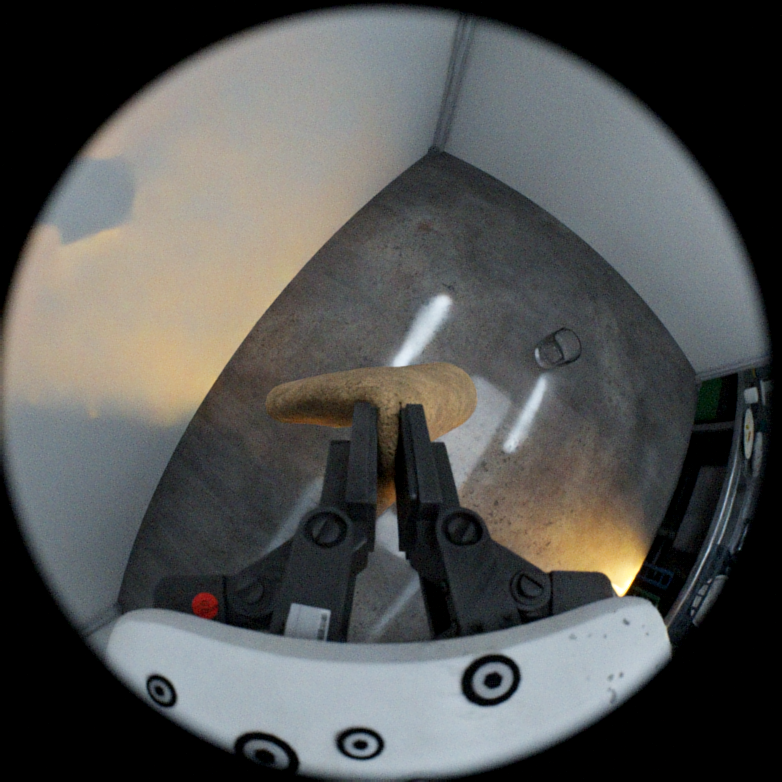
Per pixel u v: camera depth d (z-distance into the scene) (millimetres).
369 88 318
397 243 645
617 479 590
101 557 374
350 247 639
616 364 632
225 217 331
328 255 634
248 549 537
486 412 599
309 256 620
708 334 507
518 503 575
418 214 661
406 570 547
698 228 317
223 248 373
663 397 630
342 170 477
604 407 614
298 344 602
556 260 665
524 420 600
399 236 648
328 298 618
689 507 844
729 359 465
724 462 954
